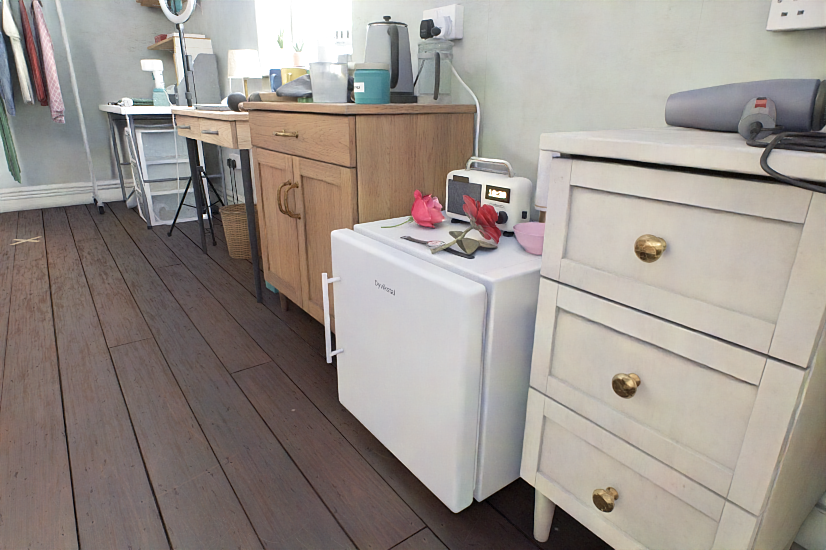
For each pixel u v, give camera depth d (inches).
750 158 19.12
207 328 70.17
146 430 48.55
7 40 129.87
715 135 26.87
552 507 35.33
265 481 42.27
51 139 141.38
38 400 53.07
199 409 51.93
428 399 36.62
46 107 138.69
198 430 48.67
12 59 131.53
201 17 128.52
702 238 21.98
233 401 53.36
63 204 146.69
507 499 40.61
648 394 25.66
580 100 44.78
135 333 68.45
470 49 54.42
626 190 24.14
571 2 43.58
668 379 24.60
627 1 39.61
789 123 26.74
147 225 121.79
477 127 54.03
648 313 24.82
